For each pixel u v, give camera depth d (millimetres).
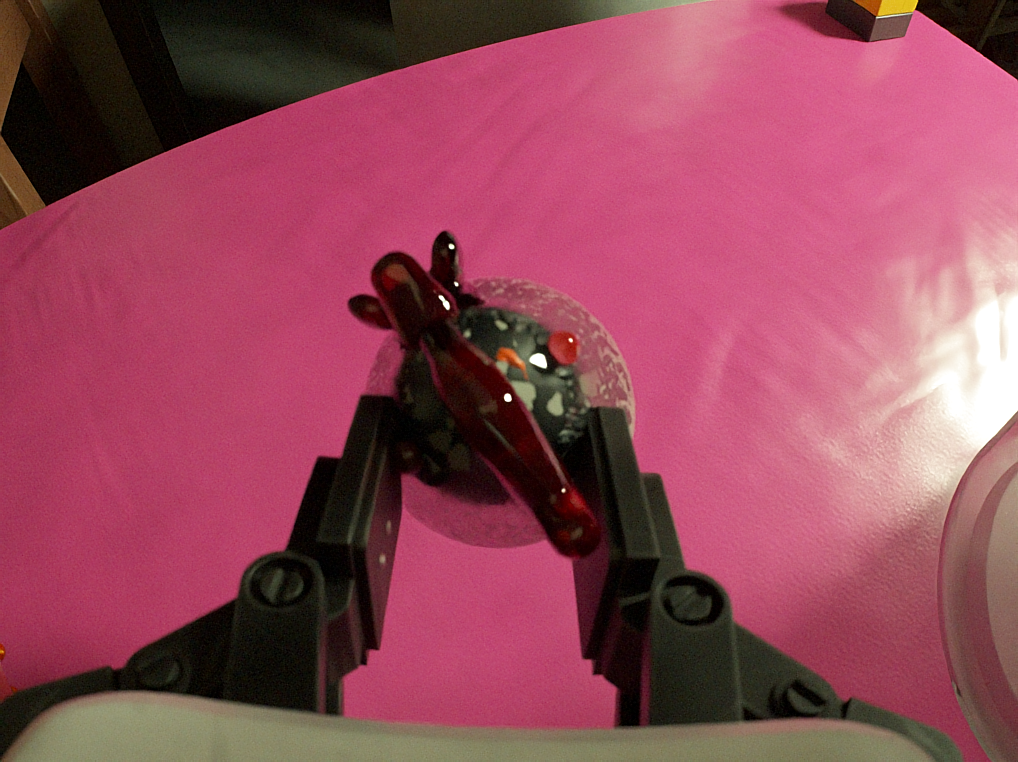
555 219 428
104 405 360
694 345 368
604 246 413
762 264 401
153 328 392
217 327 389
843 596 284
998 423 329
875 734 55
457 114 498
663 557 101
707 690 75
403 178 457
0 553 306
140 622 288
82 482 332
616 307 385
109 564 305
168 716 52
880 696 255
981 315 374
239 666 73
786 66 536
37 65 807
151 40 967
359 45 1900
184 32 2093
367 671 277
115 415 356
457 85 522
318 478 112
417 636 286
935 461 319
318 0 2126
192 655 79
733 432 337
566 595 294
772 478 321
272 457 339
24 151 983
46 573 300
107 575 301
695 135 476
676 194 438
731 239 414
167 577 302
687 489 320
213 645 81
